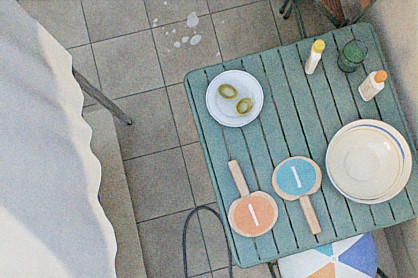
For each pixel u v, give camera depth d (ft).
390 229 6.329
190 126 6.851
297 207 4.327
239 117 4.412
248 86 4.458
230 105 4.443
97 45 7.027
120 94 6.920
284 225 4.304
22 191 2.713
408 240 5.732
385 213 4.318
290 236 4.290
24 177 2.775
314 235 4.295
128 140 6.823
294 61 4.526
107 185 5.978
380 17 4.823
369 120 4.158
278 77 4.504
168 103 6.900
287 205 4.330
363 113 4.452
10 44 2.983
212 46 7.023
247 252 4.270
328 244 4.399
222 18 7.084
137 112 6.882
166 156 6.789
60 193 3.311
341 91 4.483
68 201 3.419
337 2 5.386
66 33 7.054
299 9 7.101
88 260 3.416
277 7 7.106
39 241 2.723
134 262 5.842
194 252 6.593
